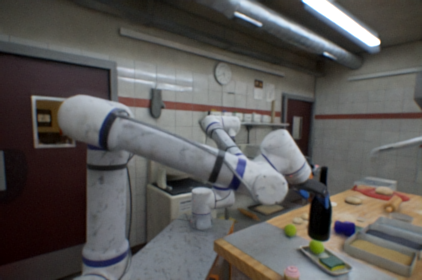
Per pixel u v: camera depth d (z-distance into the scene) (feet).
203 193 5.654
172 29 8.313
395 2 8.080
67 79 6.760
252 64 11.438
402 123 12.006
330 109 14.879
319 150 15.581
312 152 15.981
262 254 3.615
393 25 9.865
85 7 6.928
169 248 4.777
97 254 2.579
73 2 6.603
